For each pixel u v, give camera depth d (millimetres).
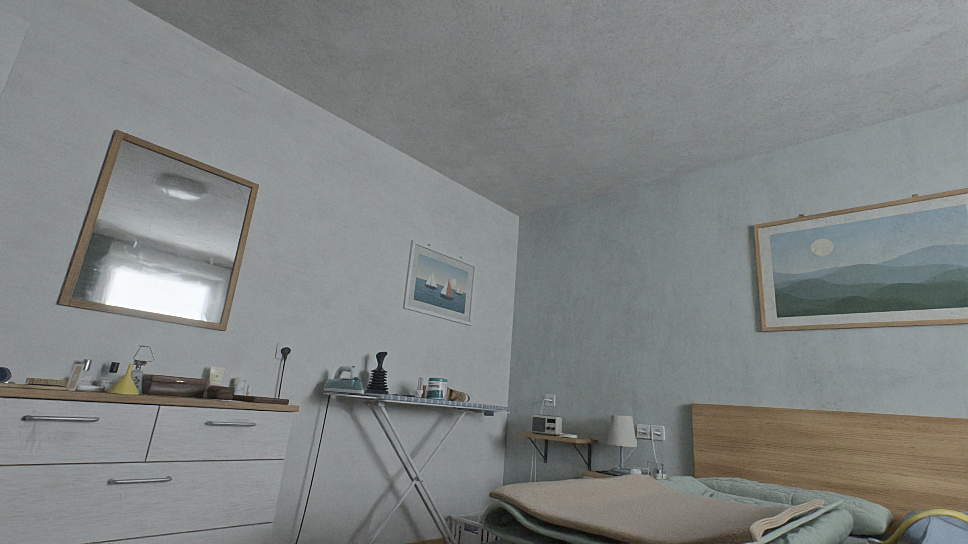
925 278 2244
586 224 3609
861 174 2523
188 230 2185
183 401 1704
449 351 3296
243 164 2419
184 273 2150
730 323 2759
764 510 1459
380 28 2166
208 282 2218
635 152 2981
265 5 2095
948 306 2169
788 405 2476
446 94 2580
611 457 3024
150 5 2154
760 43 2077
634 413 2998
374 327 2869
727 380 2694
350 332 2745
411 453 2951
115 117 2048
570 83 2416
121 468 1568
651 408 2935
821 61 2150
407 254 3131
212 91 2355
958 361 2110
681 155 2973
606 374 3190
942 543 1197
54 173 1878
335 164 2815
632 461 2931
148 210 2081
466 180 3529
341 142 2866
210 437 1766
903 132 2451
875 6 1863
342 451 2615
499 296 3767
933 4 1838
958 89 2256
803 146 2744
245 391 2287
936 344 2169
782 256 2662
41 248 1822
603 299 3349
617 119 2671
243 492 1825
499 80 2437
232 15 2168
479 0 1974
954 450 2020
